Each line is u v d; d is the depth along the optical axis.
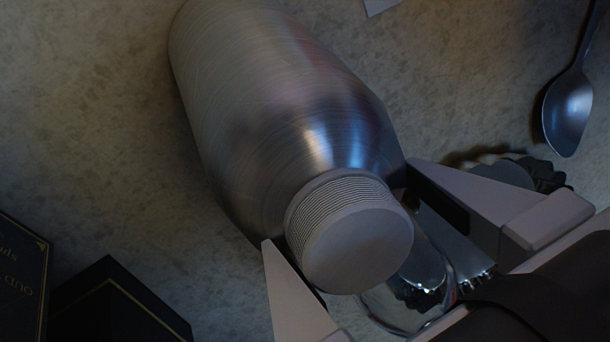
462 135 0.387
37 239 0.333
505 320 0.113
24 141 0.305
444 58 0.349
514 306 0.113
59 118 0.303
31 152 0.309
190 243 0.374
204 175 0.348
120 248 0.360
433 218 0.420
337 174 0.162
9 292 0.282
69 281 0.360
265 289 0.416
